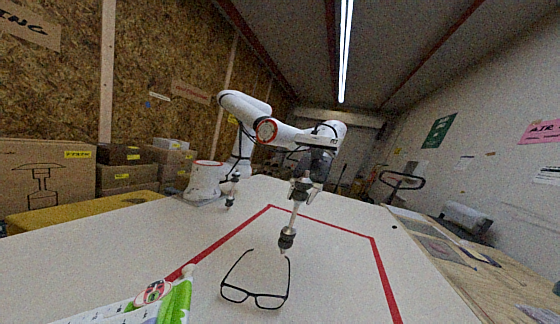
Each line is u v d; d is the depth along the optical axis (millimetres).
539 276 694
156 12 1332
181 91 1746
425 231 947
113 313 231
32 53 917
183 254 368
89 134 1238
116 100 1306
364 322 297
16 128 956
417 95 2896
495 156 1141
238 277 337
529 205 853
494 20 1302
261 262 390
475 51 1652
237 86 2495
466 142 1458
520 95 1137
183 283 282
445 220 1233
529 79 1118
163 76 1545
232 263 370
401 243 629
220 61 2057
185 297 259
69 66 1045
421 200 1766
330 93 3665
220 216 561
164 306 247
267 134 344
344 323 288
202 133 2213
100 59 1148
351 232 636
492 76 1463
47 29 929
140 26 1277
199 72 1856
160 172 1472
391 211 1211
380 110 4133
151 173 1369
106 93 1230
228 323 253
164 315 237
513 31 1362
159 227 442
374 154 4329
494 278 612
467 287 530
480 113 1430
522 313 466
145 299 250
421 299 376
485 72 1572
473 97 1599
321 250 484
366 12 1460
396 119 4003
